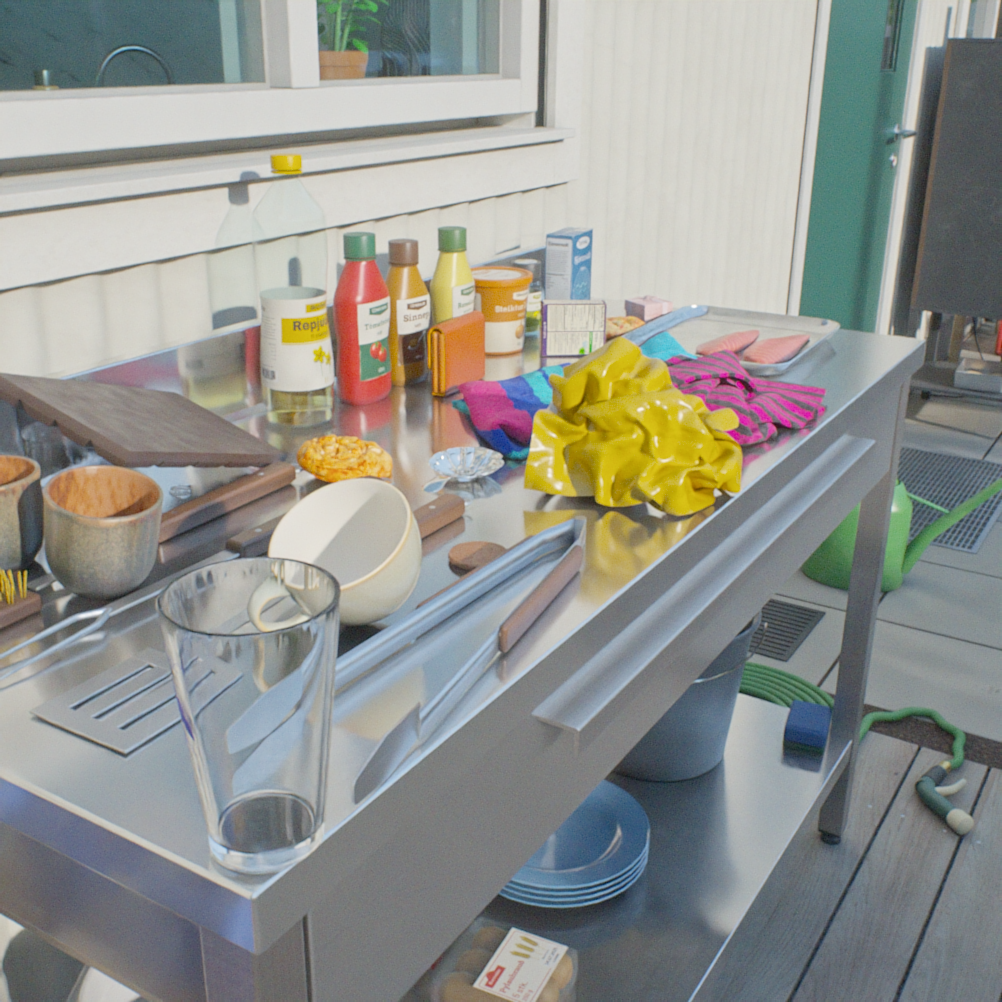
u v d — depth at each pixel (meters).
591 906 1.530
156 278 1.256
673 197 2.337
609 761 1.001
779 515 1.228
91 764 0.691
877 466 1.653
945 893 1.880
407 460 1.192
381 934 0.730
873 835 2.031
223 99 1.294
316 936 0.667
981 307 3.909
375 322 1.343
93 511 0.921
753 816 1.711
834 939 1.782
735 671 1.742
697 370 1.299
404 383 1.444
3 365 1.126
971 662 2.587
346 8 3.353
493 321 1.569
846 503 1.541
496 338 1.579
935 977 1.711
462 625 0.858
